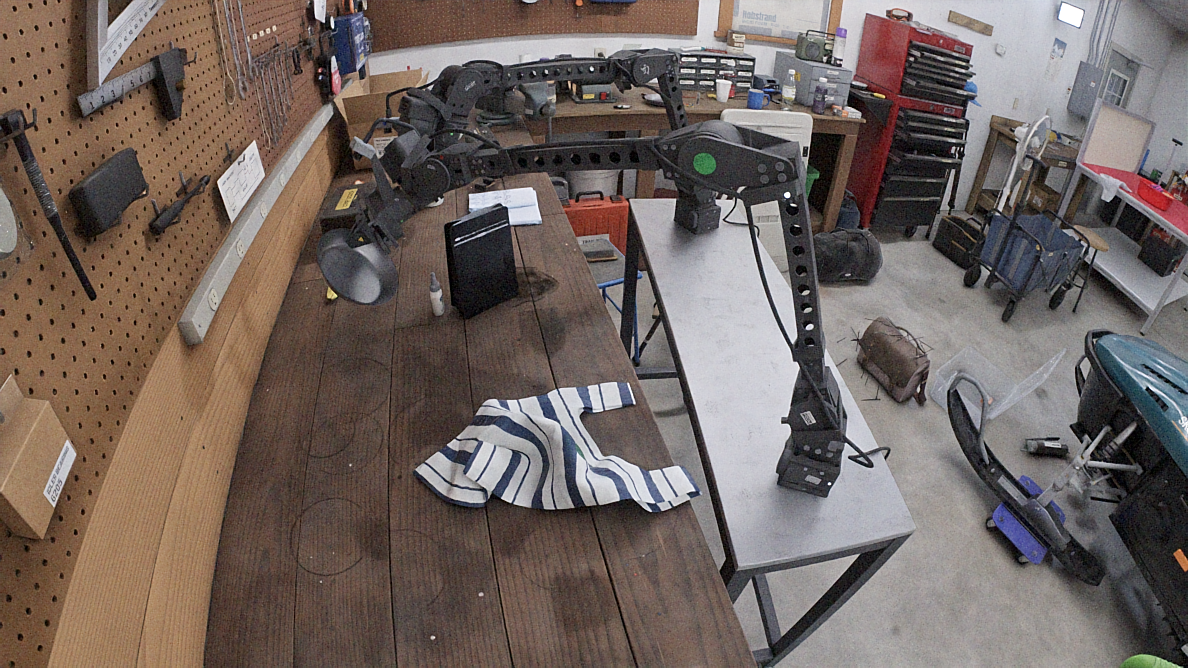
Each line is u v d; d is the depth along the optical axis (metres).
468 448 0.719
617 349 0.979
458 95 0.811
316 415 0.834
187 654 0.452
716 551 1.644
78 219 0.383
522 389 0.898
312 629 0.549
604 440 0.817
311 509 0.692
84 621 0.302
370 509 0.702
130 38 0.419
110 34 0.378
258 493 0.702
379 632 0.560
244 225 0.838
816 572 1.557
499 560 0.655
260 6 0.894
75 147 0.373
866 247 2.755
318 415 0.834
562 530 0.694
